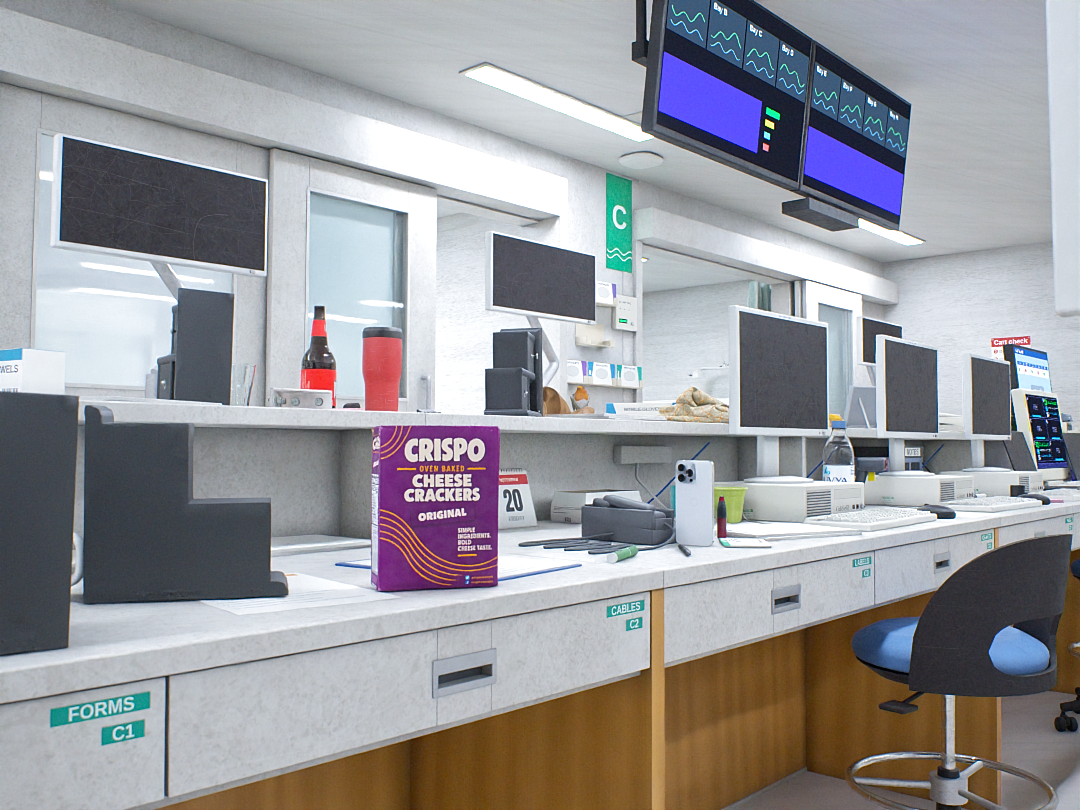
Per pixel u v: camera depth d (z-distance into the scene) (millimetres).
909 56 4019
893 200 4302
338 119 4124
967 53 3981
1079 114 982
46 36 3250
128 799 885
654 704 1474
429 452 1267
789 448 3056
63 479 891
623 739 1504
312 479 1982
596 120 4795
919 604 2756
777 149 3547
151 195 2078
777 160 3554
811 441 3557
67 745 847
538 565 1498
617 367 5596
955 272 8099
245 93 3801
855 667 2877
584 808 1551
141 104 3489
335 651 1057
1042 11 3585
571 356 5421
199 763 937
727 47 3255
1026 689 1891
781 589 1766
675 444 2924
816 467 3286
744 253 6522
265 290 3970
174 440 1161
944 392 8128
